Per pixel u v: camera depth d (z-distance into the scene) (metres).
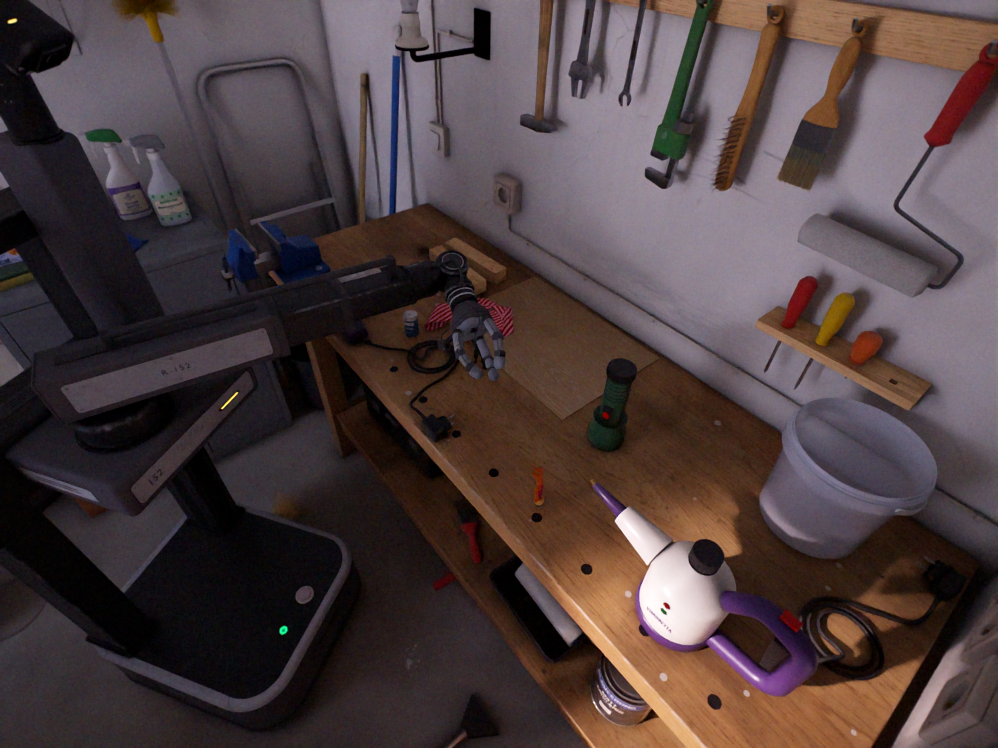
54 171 0.811
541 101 1.156
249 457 2.091
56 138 0.803
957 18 0.632
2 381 1.810
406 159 1.814
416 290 1.079
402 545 1.829
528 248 1.489
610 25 1.006
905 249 0.783
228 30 1.713
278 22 1.787
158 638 1.354
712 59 0.886
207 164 1.765
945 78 0.672
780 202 0.896
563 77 1.144
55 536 1.068
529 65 1.206
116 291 0.954
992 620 0.625
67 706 1.456
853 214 0.818
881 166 0.764
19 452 0.902
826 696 0.728
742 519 0.929
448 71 1.441
